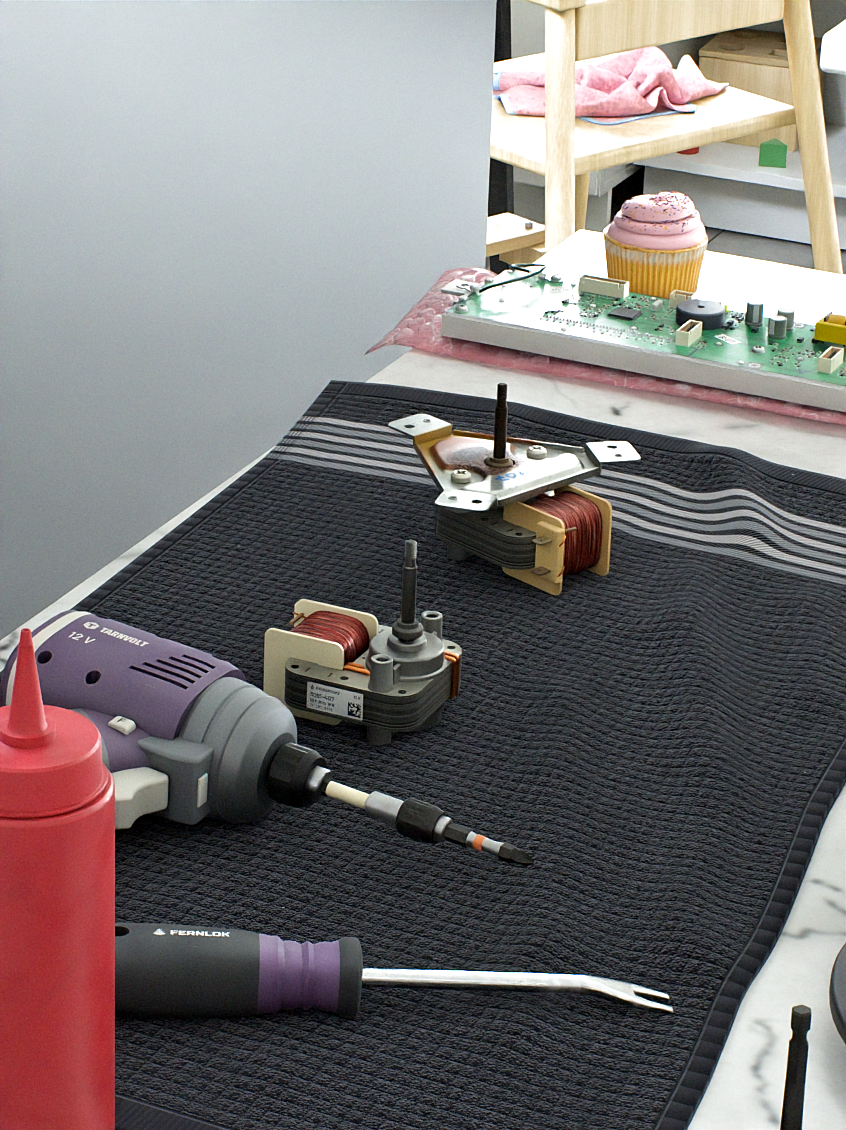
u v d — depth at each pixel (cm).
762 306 181.9
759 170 499.6
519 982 118.3
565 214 342.9
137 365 204.0
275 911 124.7
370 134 229.2
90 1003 101.8
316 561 155.2
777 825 132.2
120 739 128.0
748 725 140.4
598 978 118.9
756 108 366.4
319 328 227.6
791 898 126.6
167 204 203.6
